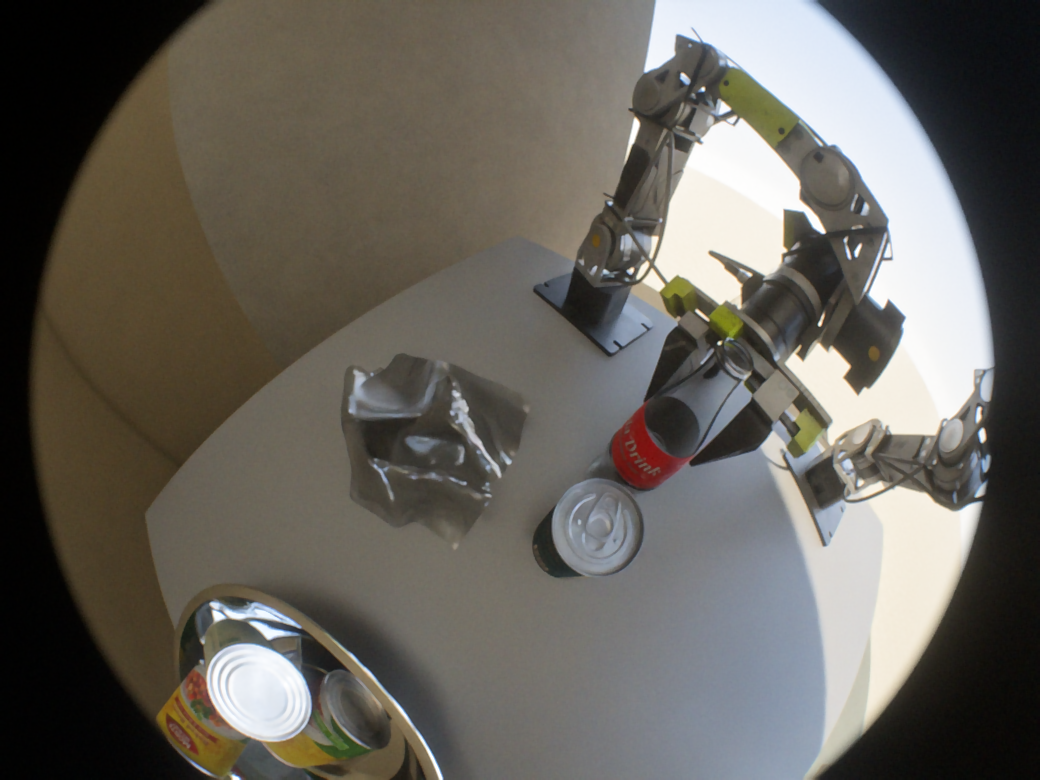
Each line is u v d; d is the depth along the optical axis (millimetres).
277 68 194
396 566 230
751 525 261
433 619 205
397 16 256
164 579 130
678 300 202
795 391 122
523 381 365
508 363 380
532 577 235
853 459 199
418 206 737
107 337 159
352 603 201
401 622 199
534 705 161
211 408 506
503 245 570
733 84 94
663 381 205
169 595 122
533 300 463
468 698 162
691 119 165
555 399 352
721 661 168
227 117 192
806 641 147
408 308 433
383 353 376
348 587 210
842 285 99
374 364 364
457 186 790
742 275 170
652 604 218
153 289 248
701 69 105
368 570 223
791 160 93
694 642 188
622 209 293
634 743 125
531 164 952
